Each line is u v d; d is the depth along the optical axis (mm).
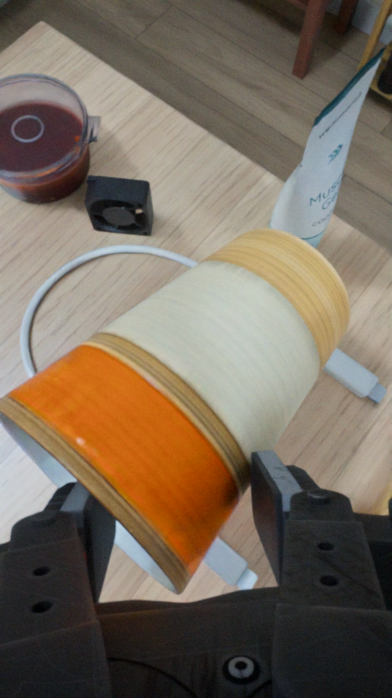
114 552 216
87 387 126
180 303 147
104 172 277
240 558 209
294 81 1450
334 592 59
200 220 268
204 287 152
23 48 303
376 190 1339
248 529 220
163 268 259
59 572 68
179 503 121
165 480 119
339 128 174
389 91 1310
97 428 118
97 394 124
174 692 53
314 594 59
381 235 1296
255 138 1386
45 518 96
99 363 132
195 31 1503
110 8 1526
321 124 158
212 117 1406
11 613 59
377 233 1298
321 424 235
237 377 136
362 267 261
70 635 50
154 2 1537
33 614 59
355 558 67
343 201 1326
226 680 54
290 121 1405
